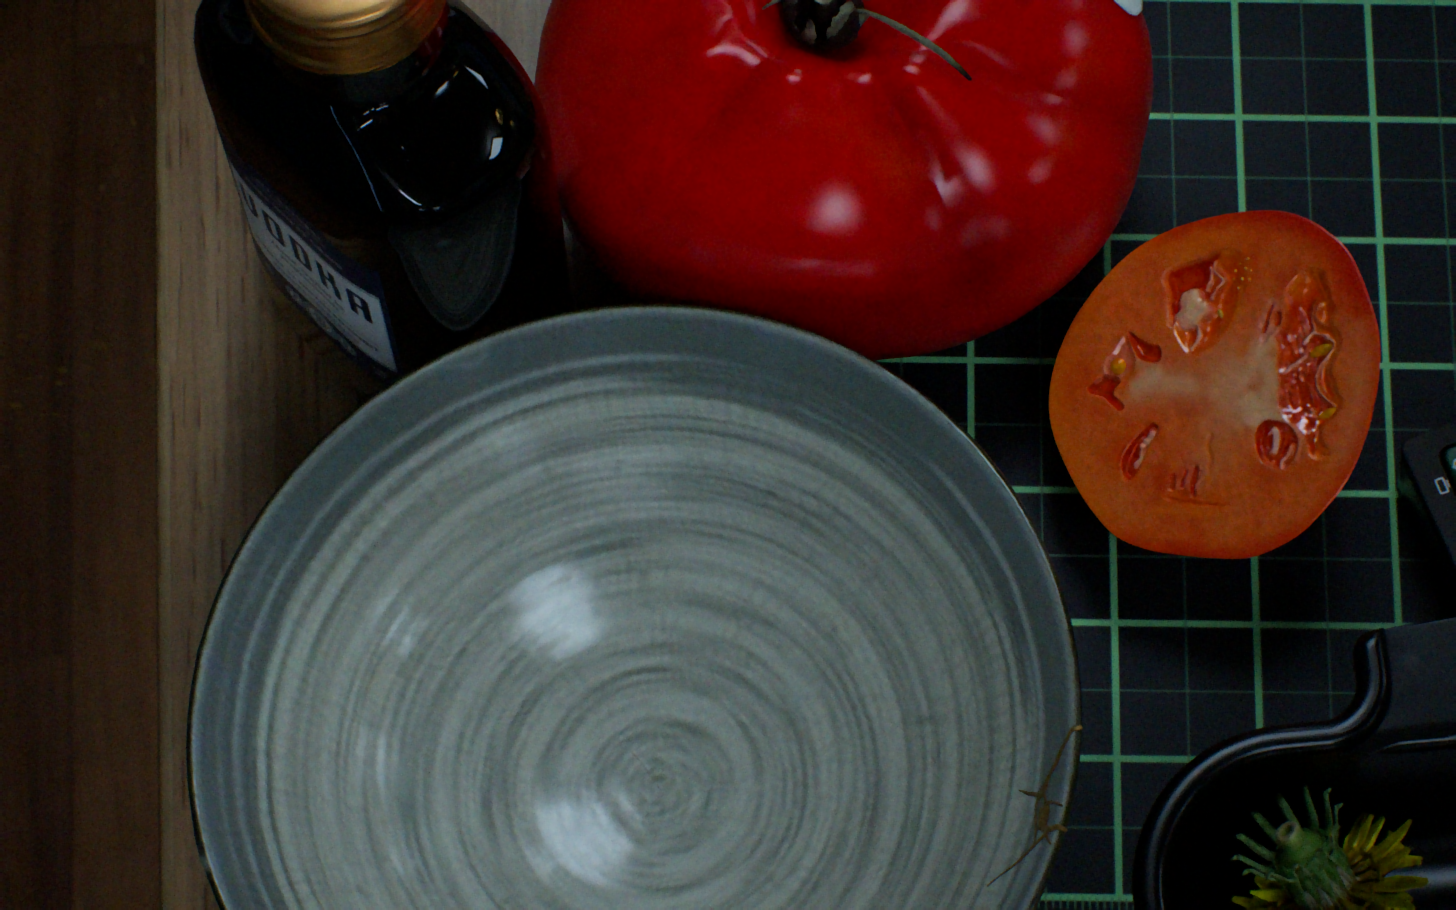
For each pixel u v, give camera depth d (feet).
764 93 2.052
